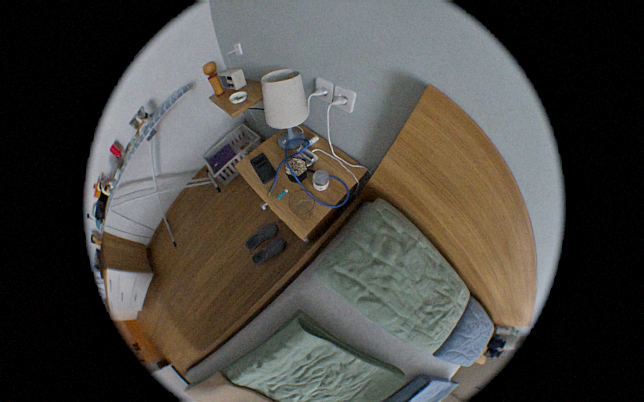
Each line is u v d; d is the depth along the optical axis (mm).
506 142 113
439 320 325
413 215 509
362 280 388
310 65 342
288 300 467
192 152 918
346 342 392
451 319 319
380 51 192
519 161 97
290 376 268
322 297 474
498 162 141
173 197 962
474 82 99
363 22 135
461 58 79
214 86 462
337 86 355
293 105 379
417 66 171
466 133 177
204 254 917
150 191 663
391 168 434
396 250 414
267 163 558
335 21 159
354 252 423
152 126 298
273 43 303
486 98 100
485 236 261
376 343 404
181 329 596
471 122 151
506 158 132
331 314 453
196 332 638
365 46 199
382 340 409
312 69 354
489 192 197
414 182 398
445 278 383
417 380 241
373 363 304
